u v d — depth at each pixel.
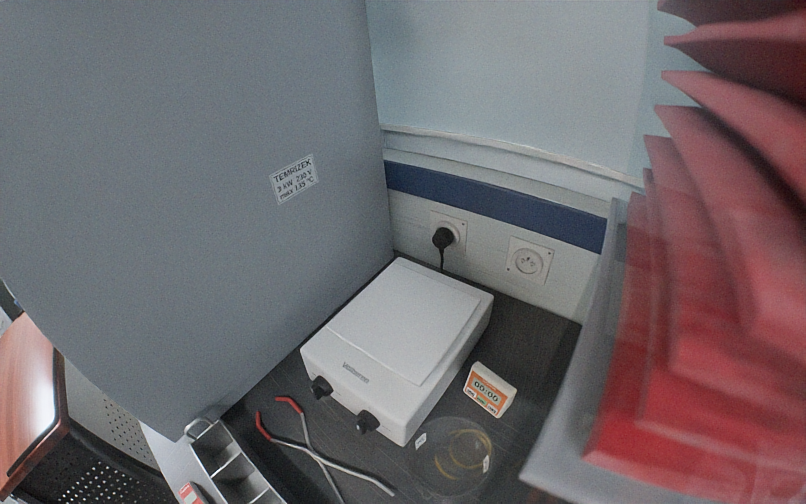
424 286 0.498
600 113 0.345
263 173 0.356
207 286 0.335
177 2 0.182
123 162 0.209
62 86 0.125
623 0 0.229
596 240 0.404
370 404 0.360
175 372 0.316
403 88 0.526
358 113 0.453
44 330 0.156
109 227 0.214
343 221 0.510
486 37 0.382
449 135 0.524
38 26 0.071
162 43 0.193
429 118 0.532
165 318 0.293
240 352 0.405
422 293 0.486
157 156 0.238
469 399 0.432
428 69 0.473
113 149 0.195
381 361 0.394
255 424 0.412
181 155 0.261
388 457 0.371
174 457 0.345
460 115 0.491
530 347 0.491
